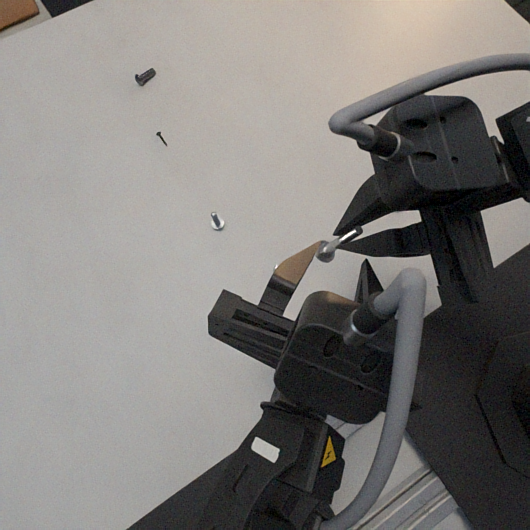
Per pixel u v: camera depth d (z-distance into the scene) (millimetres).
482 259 219
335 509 453
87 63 649
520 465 418
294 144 602
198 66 648
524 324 472
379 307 100
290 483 168
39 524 451
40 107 623
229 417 483
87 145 602
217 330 233
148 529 409
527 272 491
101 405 488
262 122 614
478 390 442
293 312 523
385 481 120
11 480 464
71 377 498
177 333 515
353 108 112
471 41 661
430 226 224
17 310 525
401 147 132
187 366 502
